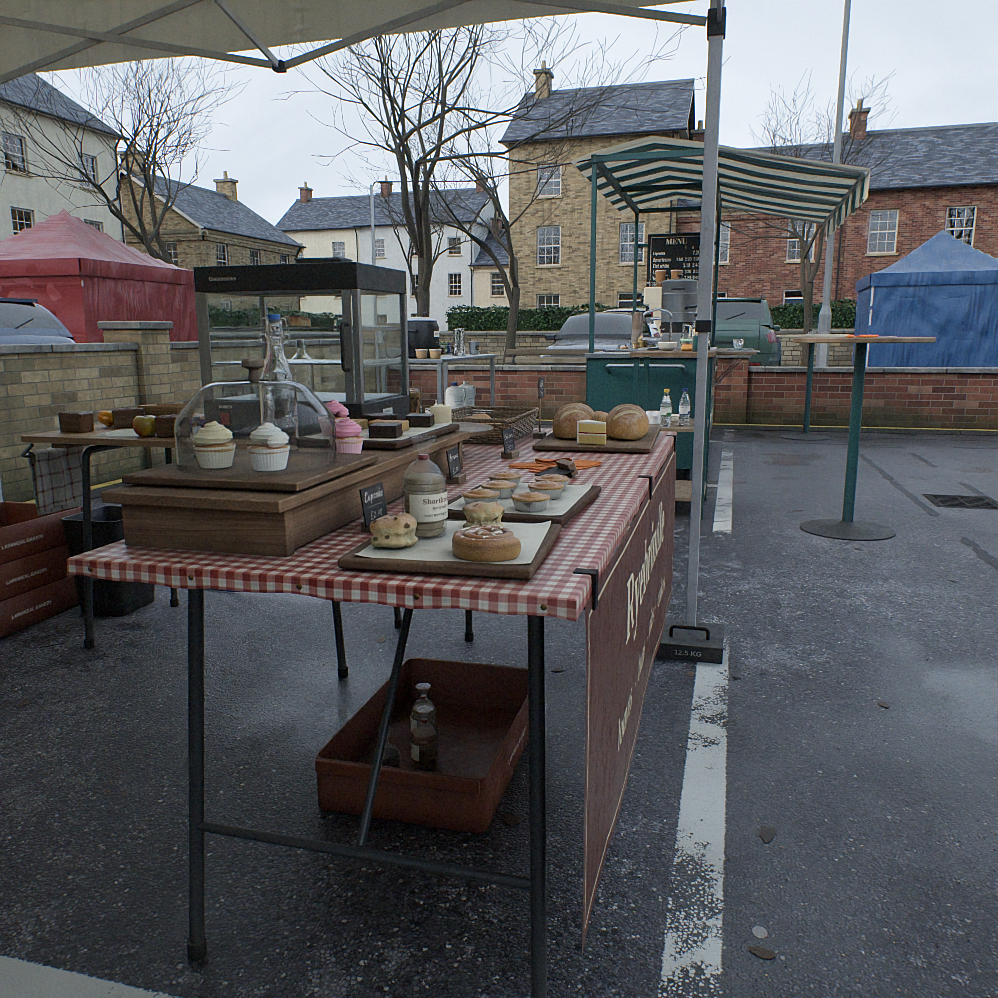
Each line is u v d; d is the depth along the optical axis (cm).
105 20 307.1
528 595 102.7
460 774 202.1
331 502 134.2
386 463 151.4
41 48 317.0
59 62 316.3
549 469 189.6
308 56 285.8
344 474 137.7
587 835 116.7
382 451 164.3
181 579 116.2
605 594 123.7
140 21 300.1
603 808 133.4
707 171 256.2
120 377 602.0
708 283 262.2
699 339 266.6
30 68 315.8
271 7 289.4
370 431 169.9
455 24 274.0
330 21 284.1
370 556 113.9
